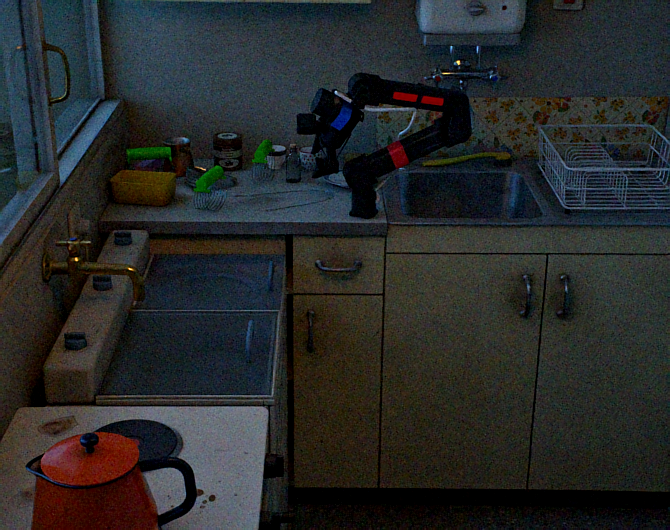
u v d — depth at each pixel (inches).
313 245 105.22
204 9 115.75
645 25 116.80
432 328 108.80
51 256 85.94
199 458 66.32
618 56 118.03
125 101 119.56
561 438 113.84
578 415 112.77
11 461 66.05
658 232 104.93
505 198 119.67
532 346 109.64
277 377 83.11
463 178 118.98
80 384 77.98
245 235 105.49
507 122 120.59
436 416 112.76
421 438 113.78
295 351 109.72
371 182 103.11
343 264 106.02
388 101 100.47
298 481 115.76
